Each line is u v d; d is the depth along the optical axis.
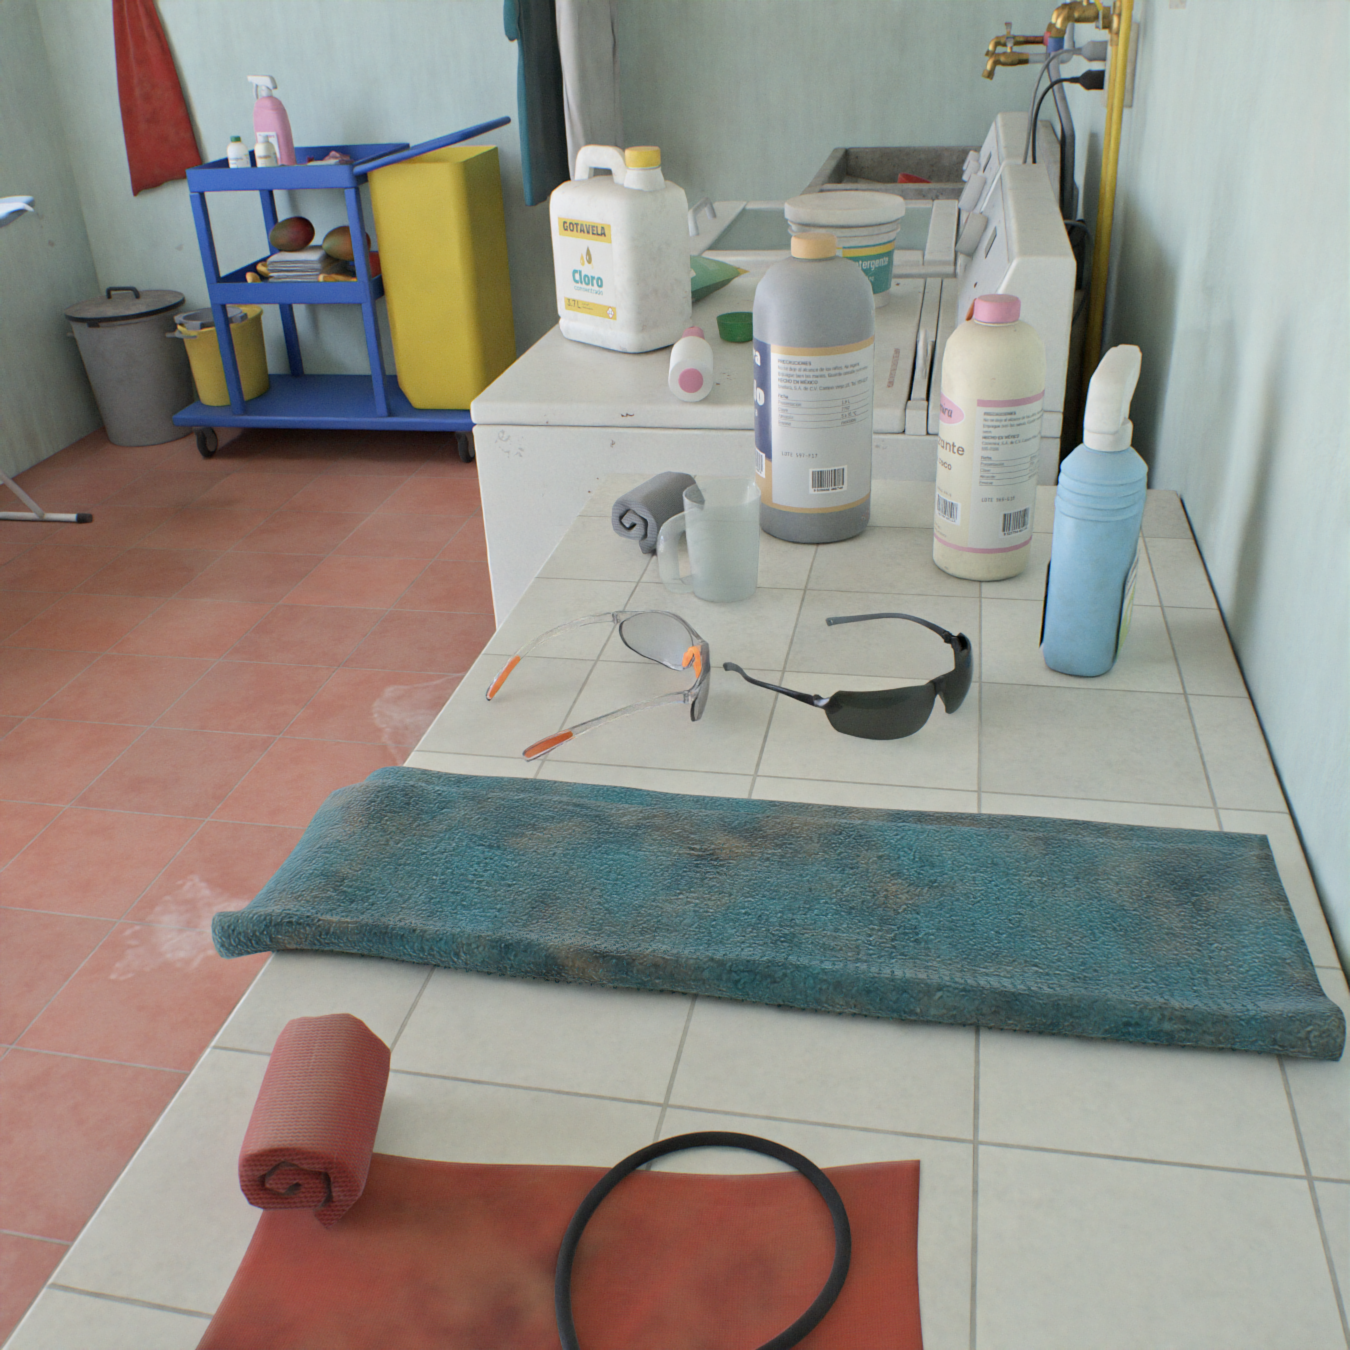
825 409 1.183
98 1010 2.013
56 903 2.254
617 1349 0.535
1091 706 0.967
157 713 2.827
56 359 4.421
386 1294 0.562
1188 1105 0.634
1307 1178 0.592
